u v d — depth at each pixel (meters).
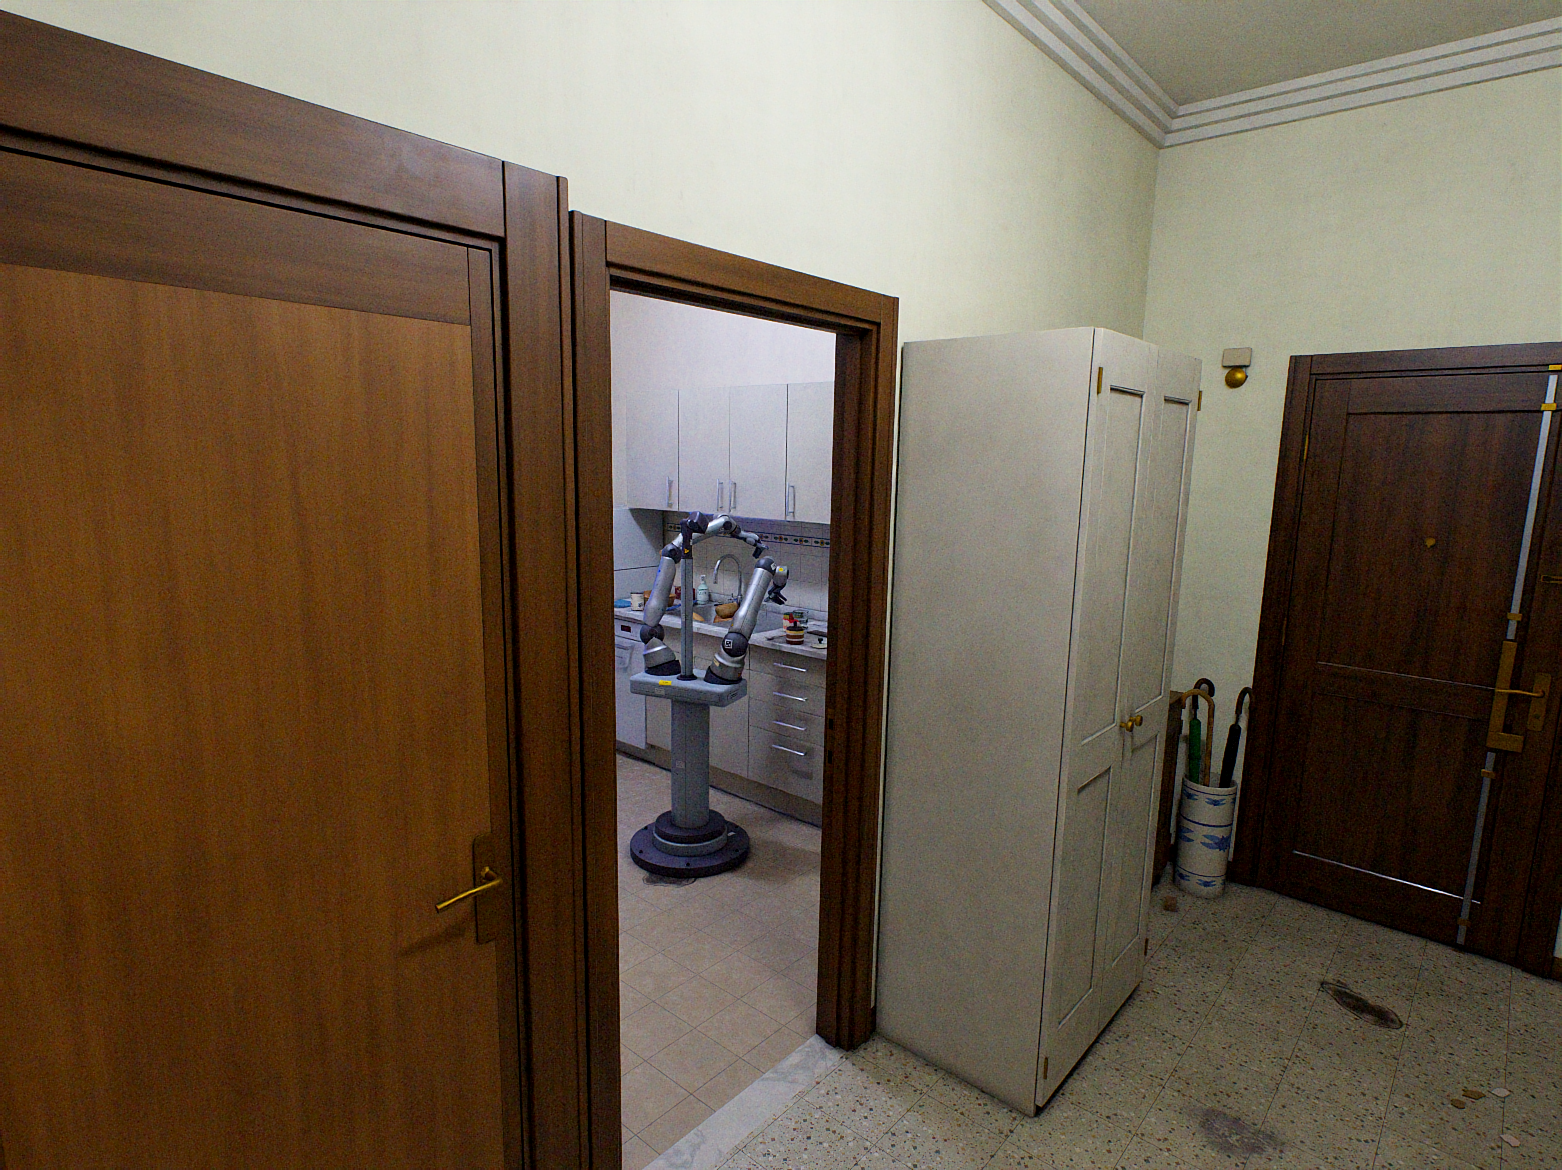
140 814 1.161
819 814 4.182
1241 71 3.126
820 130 2.011
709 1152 2.225
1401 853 3.322
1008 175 2.689
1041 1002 2.304
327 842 1.355
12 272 0.999
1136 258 3.559
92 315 1.059
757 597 3.717
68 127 1.008
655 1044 2.627
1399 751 3.289
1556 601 2.938
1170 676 2.746
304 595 1.284
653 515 5.358
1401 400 3.156
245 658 1.234
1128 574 2.340
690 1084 2.463
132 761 1.147
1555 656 2.956
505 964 1.636
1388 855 3.351
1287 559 3.443
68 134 1.009
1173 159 3.564
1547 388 2.881
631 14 1.585
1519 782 3.058
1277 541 3.459
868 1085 2.473
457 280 1.400
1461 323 3.019
